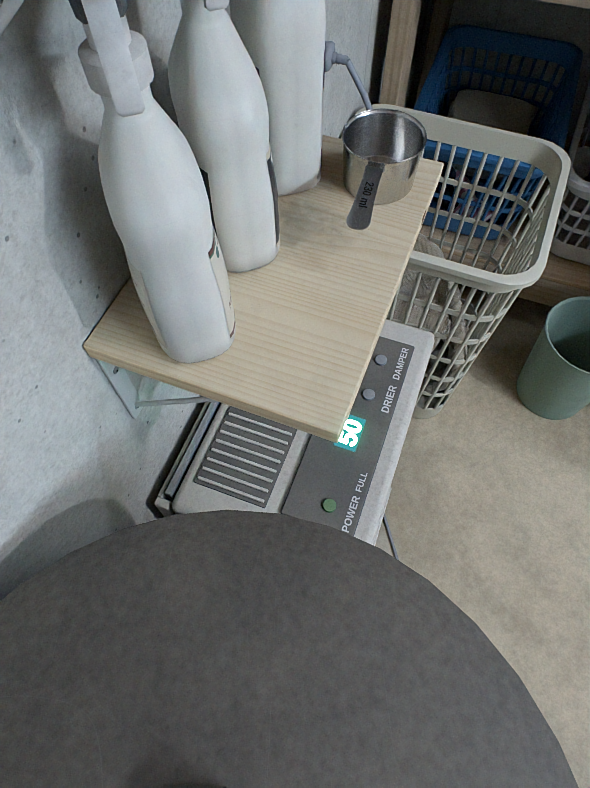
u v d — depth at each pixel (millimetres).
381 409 732
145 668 357
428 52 1480
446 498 1291
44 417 447
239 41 363
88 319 461
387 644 363
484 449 1350
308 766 327
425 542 1242
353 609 374
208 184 413
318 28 412
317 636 365
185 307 382
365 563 397
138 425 617
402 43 1026
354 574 388
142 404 566
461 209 1342
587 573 1202
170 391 671
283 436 719
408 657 359
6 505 437
